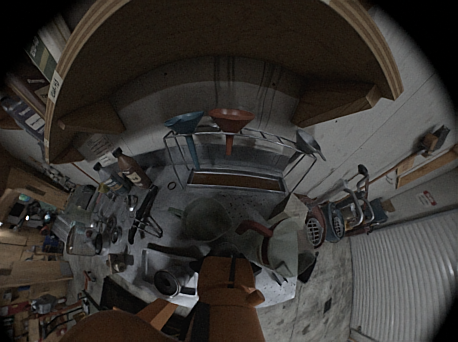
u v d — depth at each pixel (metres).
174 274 0.154
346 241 0.933
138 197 0.336
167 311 0.234
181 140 0.304
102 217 0.268
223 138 0.302
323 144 0.200
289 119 0.179
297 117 0.146
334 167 0.268
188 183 0.351
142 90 0.087
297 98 0.106
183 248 0.264
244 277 0.115
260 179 0.386
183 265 0.236
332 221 0.404
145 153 0.326
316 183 0.434
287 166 0.380
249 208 0.331
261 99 0.148
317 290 0.624
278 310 0.601
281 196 0.358
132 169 0.234
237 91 0.137
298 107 0.125
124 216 0.290
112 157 0.281
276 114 0.180
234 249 0.244
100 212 0.279
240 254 0.238
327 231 0.412
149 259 0.228
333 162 0.246
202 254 0.260
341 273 0.625
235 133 0.171
